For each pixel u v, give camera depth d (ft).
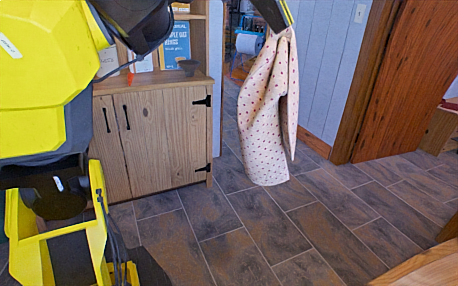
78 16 1.132
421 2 5.409
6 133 1.253
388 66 6.009
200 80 4.782
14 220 1.652
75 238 1.846
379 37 5.622
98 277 1.772
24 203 1.766
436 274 1.863
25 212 1.765
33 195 1.734
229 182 6.455
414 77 6.513
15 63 1.067
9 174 1.528
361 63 5.984
